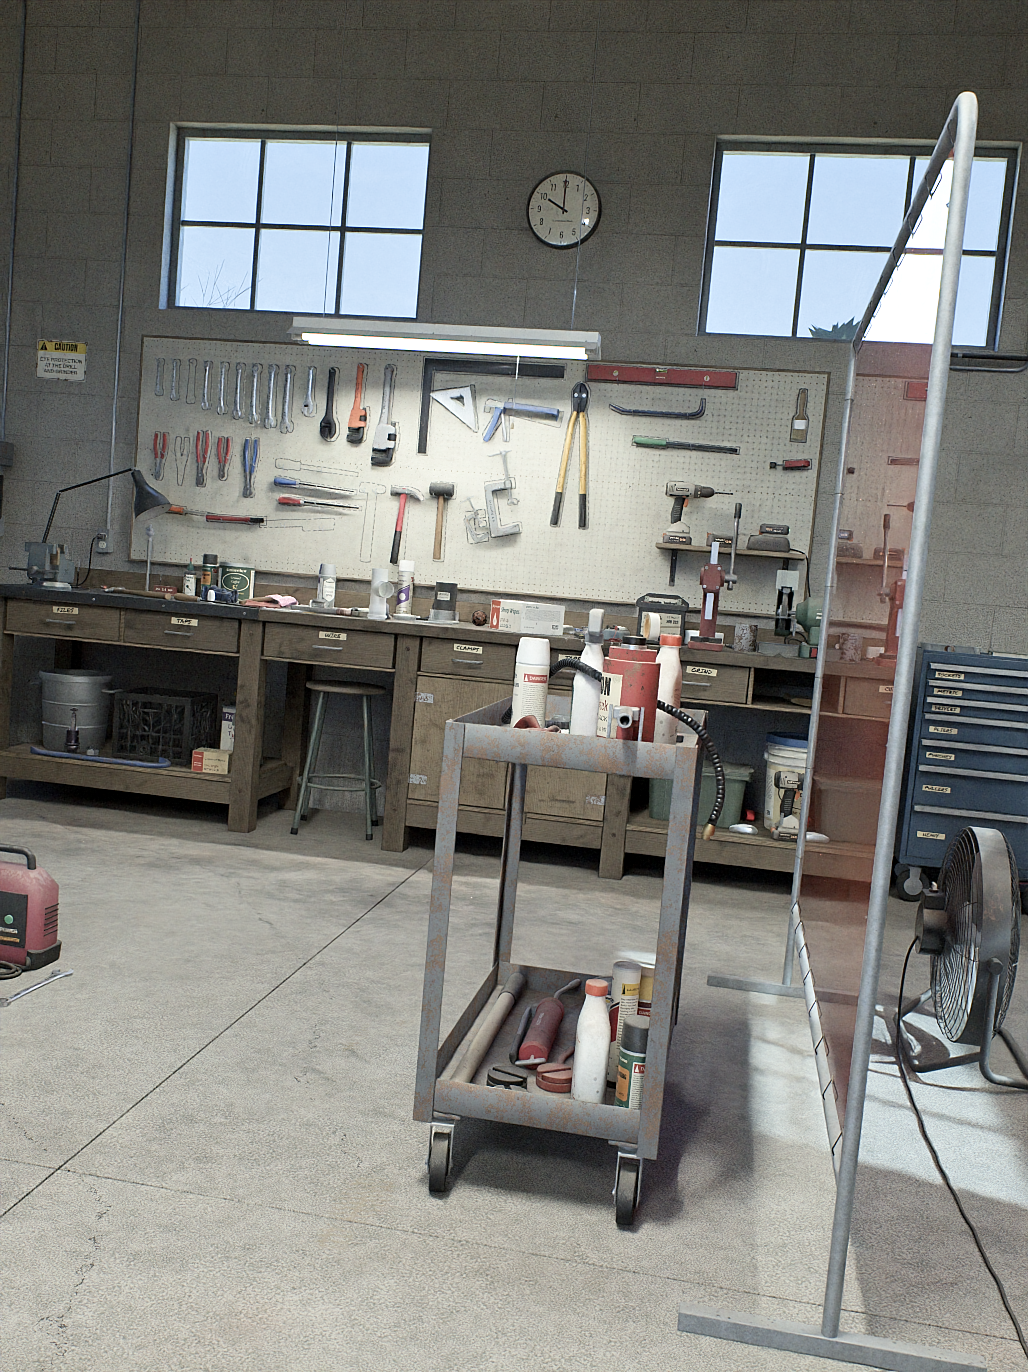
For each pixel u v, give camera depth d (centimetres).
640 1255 212.0
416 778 499.0
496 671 490.1
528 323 546.9
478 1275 201.6
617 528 543.7
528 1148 248.6
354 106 553.7
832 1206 235.3
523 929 406.2
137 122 572.2
